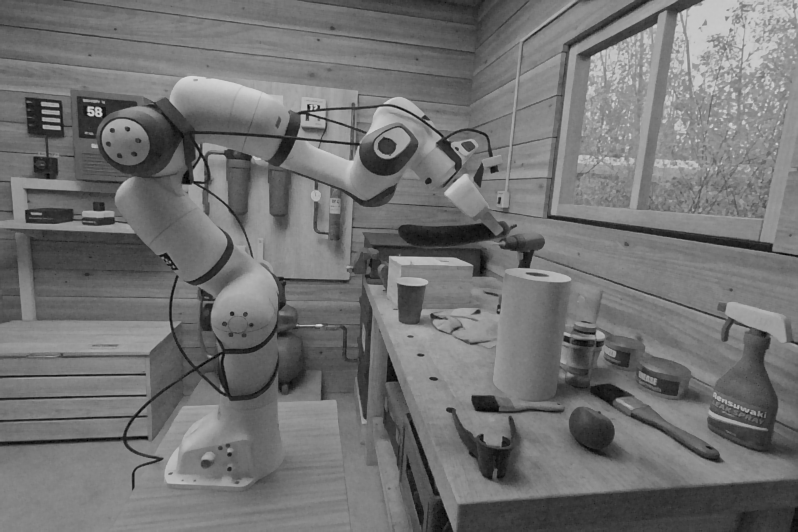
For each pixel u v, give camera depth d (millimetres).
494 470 560
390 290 1388
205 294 2004
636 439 656
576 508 528
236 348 698
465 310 1274
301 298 2368
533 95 1610
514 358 766
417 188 2375
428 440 643
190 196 2158
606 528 617
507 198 1781
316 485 772
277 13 2105
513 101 1786
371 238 2039
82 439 1907
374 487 1721
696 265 875
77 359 1808
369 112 2263
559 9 1447
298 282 2350
